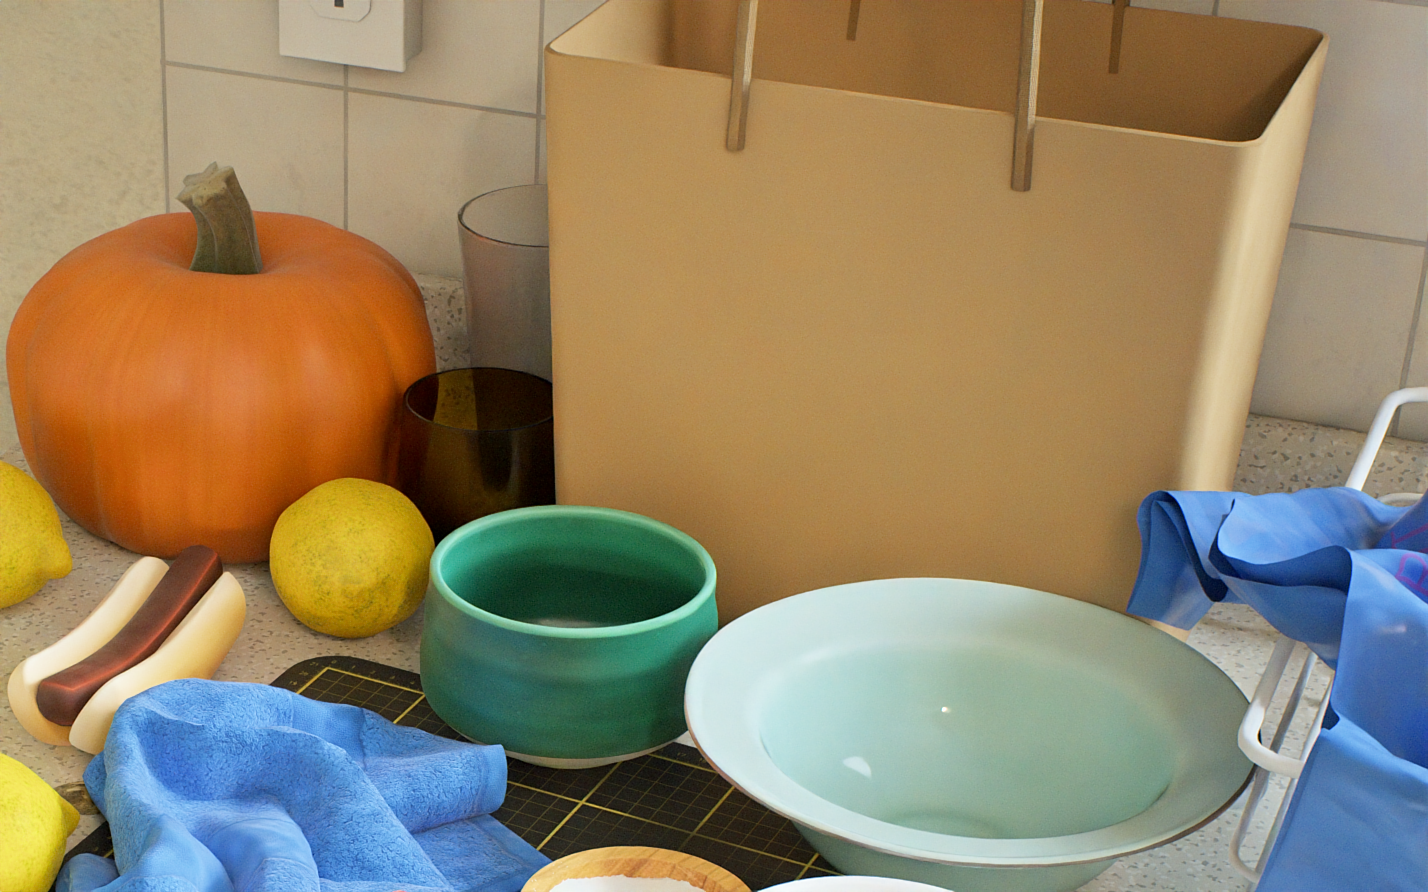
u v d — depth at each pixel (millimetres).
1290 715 1168
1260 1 1343
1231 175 1170
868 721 1245
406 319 1436
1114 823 1185
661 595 1317
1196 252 1190
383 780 1217
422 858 1168
